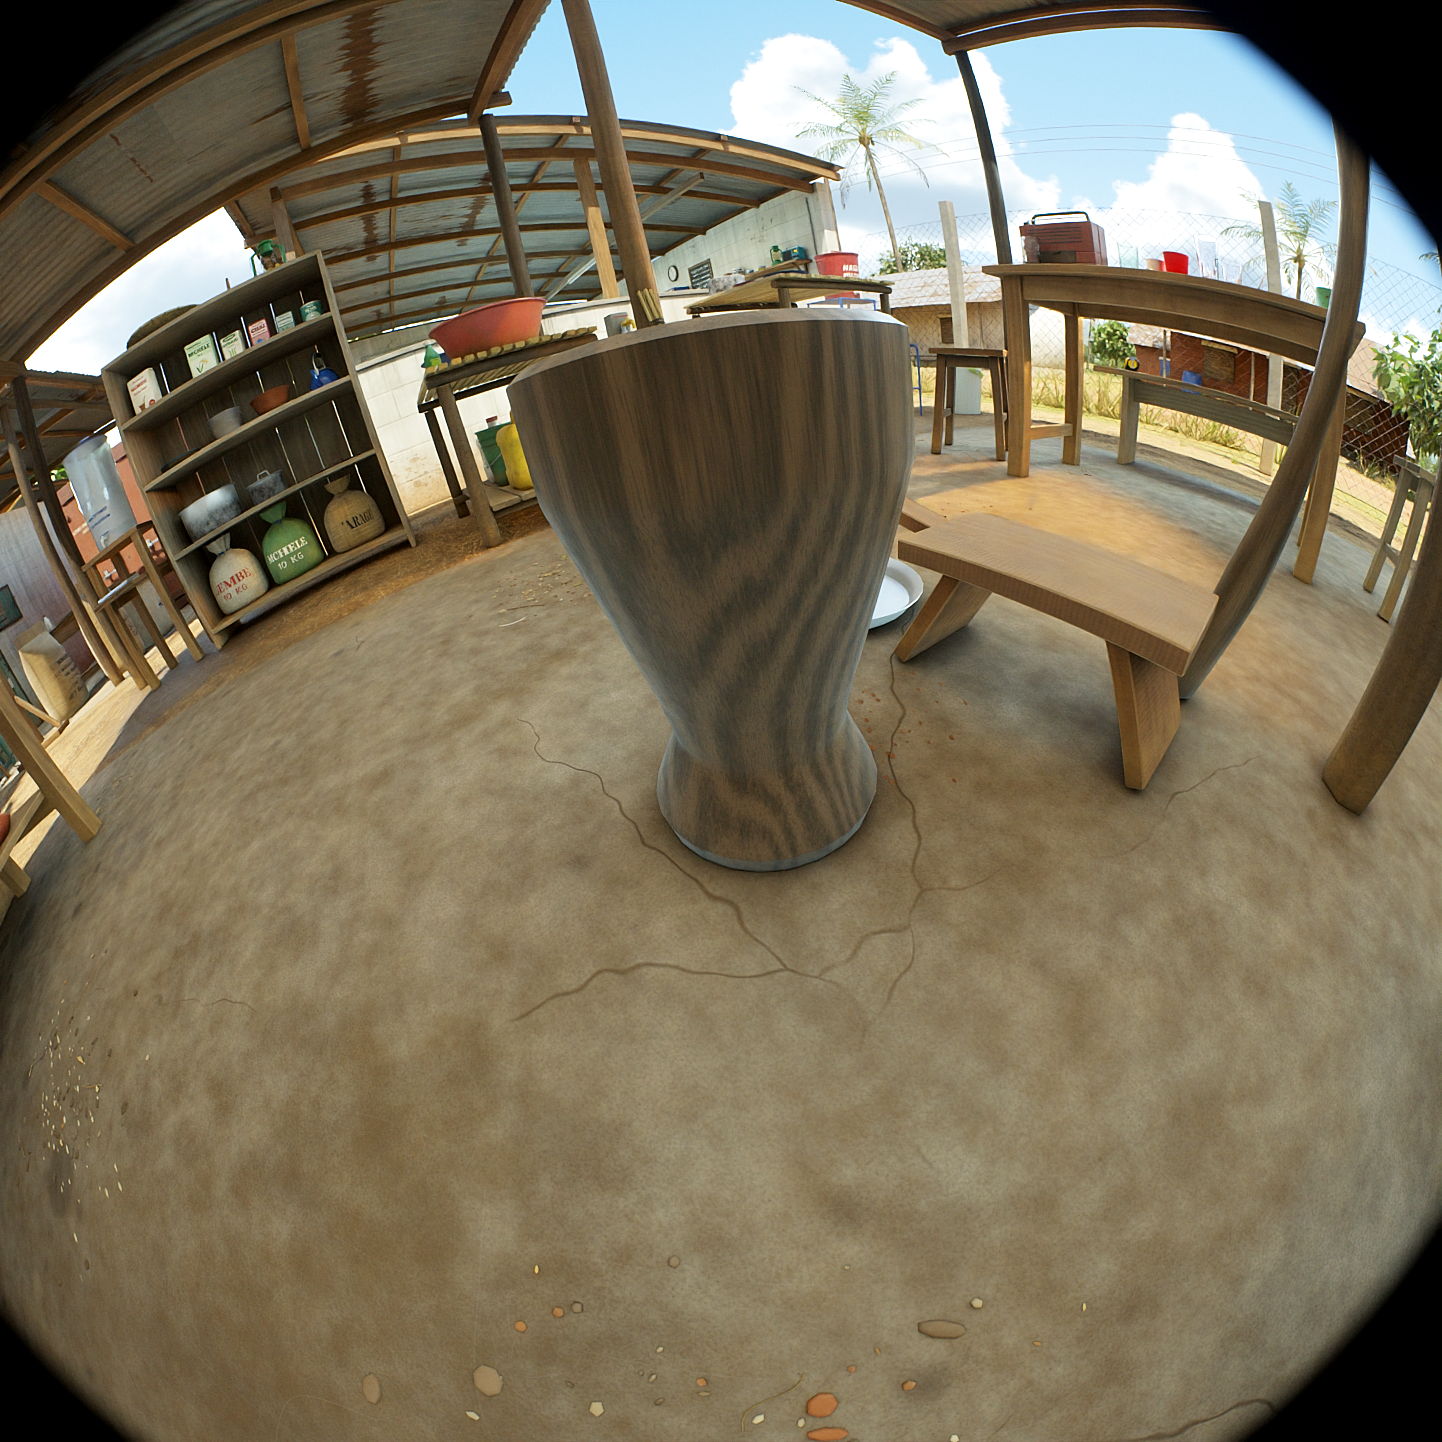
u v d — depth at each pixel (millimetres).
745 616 297
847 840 475
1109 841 397
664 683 379
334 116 819
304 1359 126
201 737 1022
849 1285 195
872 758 505
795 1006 362
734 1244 232
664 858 501
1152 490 1263
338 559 1921
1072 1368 92
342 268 3371
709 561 266
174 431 1405
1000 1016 313
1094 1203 182
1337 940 211
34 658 1973
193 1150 263
